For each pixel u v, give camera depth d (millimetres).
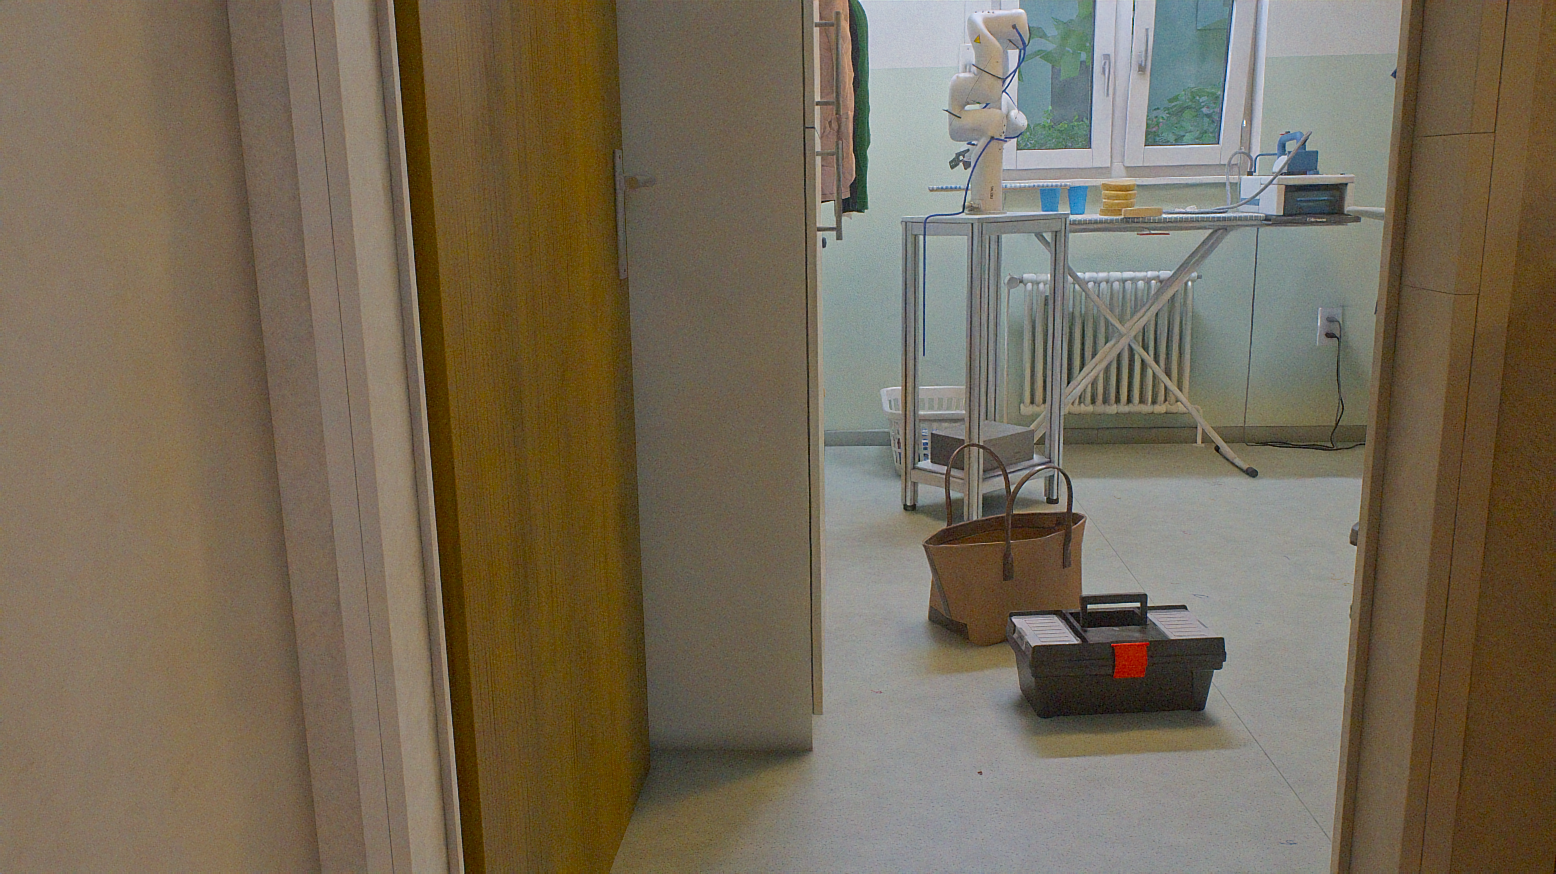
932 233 3561
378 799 1069
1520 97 886
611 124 1859
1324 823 1943
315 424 1006
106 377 780
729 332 2076
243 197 962
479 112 1247
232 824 935
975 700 2429
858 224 4598
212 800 906
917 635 2781
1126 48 4507
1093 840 1909
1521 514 956
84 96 760
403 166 1044
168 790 847
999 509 3816
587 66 1708
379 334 1015
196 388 889
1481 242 909
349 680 1046
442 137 1142
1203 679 2329
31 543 706
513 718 1358
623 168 2030
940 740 2260
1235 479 4118
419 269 1134
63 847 732
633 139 2019
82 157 757
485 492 1264
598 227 1772
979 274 3456
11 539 689
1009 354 4664
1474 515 953
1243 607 2911
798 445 2110
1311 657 2603
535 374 1447
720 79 1989
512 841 1354
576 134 1645
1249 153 4556
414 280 1069
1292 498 3863
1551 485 950
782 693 2209
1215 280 4555
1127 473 4235
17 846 692
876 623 2862
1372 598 1064
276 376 999
